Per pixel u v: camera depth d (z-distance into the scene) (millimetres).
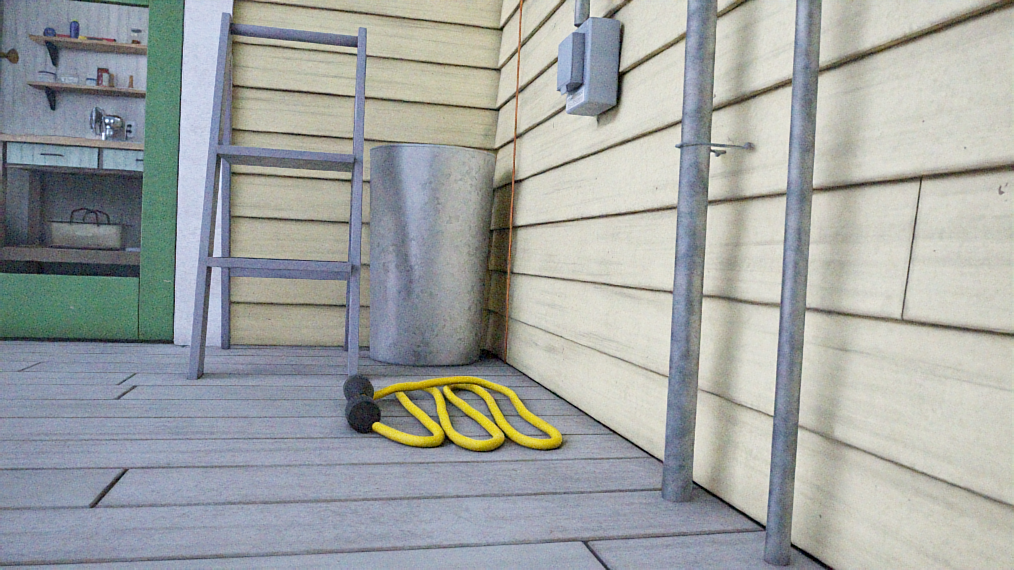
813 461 688
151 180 1877
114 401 1192
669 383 823
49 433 976
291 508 740
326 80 1971
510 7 1953
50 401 1167
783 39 751
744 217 822
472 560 633
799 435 713
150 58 1863
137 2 1849
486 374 1649
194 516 704
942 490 543
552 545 675
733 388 817
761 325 781
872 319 623
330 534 677
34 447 905
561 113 1508
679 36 980
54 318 1838
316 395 1324
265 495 775
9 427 995
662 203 1009
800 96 636
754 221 801
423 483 843
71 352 1683
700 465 884
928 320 550
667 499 821
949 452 529
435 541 673
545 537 695
